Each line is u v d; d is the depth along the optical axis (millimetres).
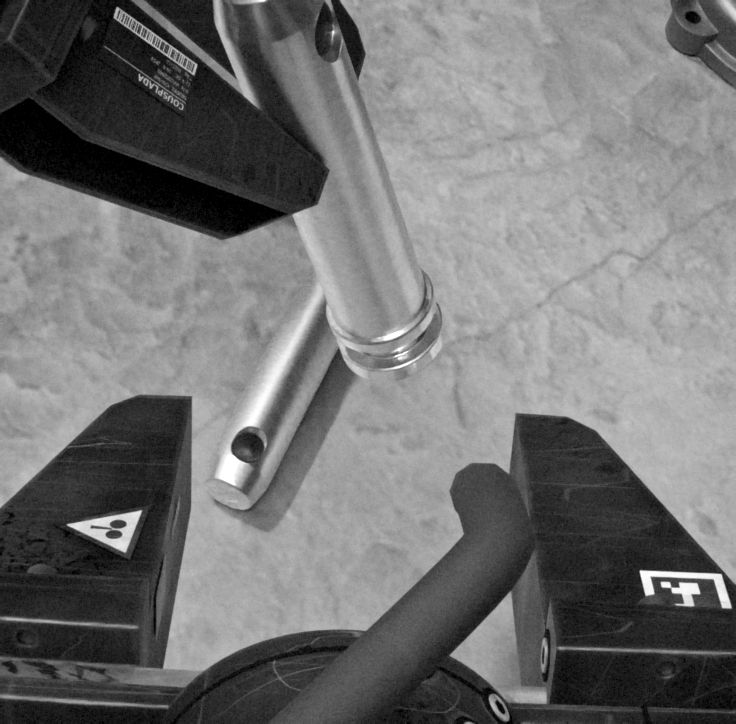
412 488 675
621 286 735
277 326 699
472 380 702
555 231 743
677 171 770
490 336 713
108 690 251
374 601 650
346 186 396
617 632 261
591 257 740
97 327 686
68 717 249
